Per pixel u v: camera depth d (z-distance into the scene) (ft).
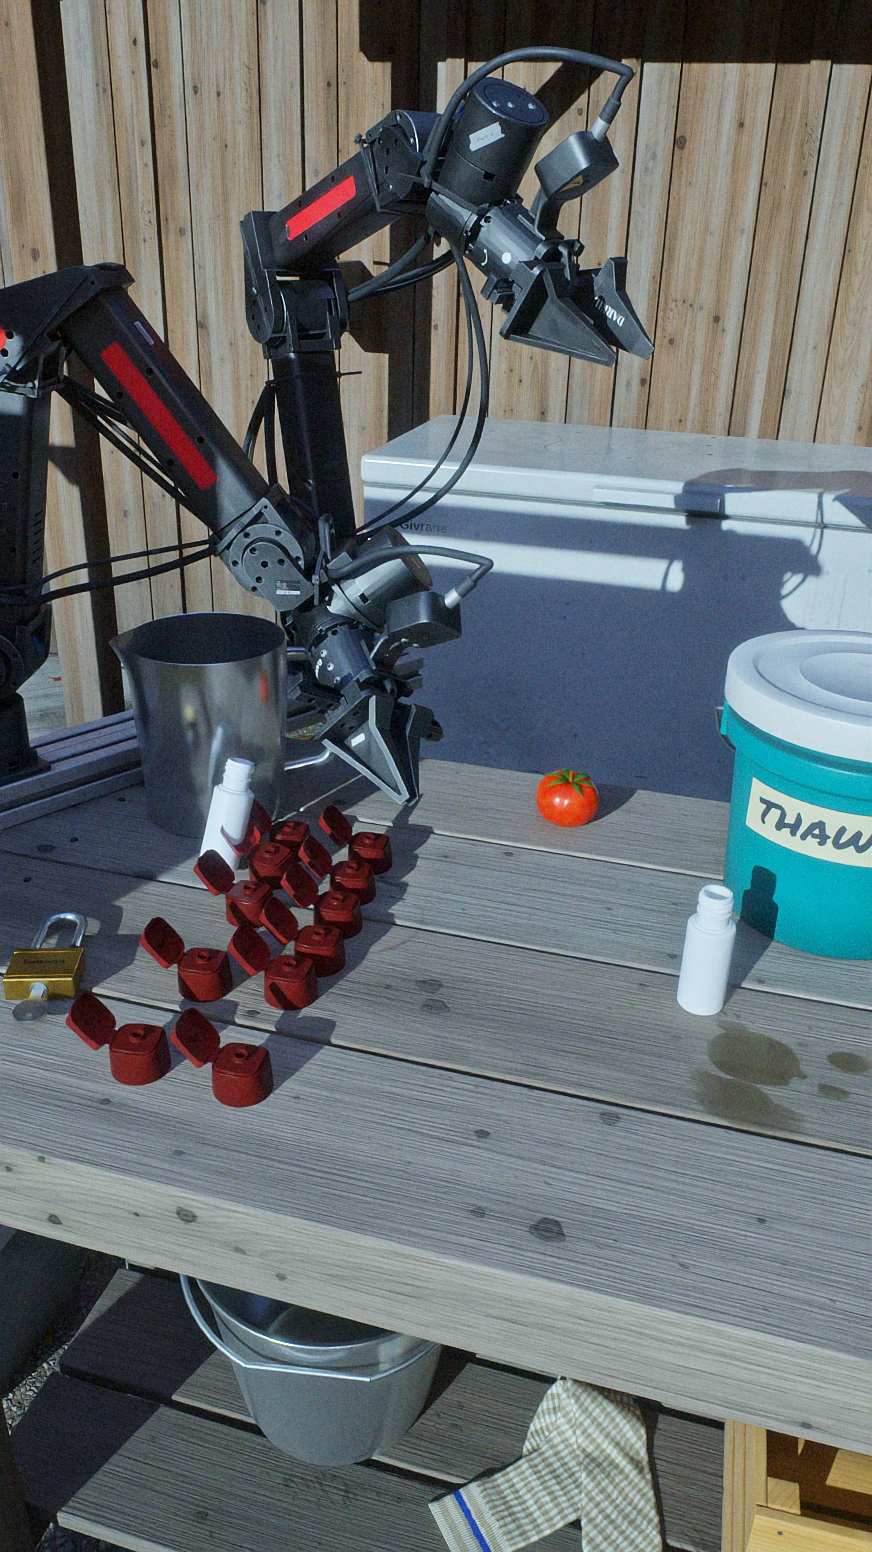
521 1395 3.745
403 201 3.131
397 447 7.991
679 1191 2.147
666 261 8.814
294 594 2.974
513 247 2.832
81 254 6.618
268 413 3.848
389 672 2.977
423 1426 3.638
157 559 11.093
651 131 8.478
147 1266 4.169
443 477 7.616
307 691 2.776
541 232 2.820
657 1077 2.434
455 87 8.661
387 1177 2.158
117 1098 2.327
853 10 7.840
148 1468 3.485
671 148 8.488
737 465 7.781
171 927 2.678
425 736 3.142
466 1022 2.582
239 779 3.054
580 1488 3.443
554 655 7.936
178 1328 3.932
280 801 3.412
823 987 2.739
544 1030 2.564
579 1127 2.293
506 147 2.744
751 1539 2.779
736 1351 1.897
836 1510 3.399
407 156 2.922
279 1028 2.545
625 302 2.923
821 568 7.211
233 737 3.156
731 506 7.192
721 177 8.478
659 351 9.096
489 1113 2.321
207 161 9.428
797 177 8.301
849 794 2.607
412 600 2.851
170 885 3.064
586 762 8.205
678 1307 1.916
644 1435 3.592
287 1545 3.294
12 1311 4.491
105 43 9.258
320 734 2.887
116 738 3.578
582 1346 2.207
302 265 3.627
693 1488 3.480
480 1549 3.286
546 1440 3.569
